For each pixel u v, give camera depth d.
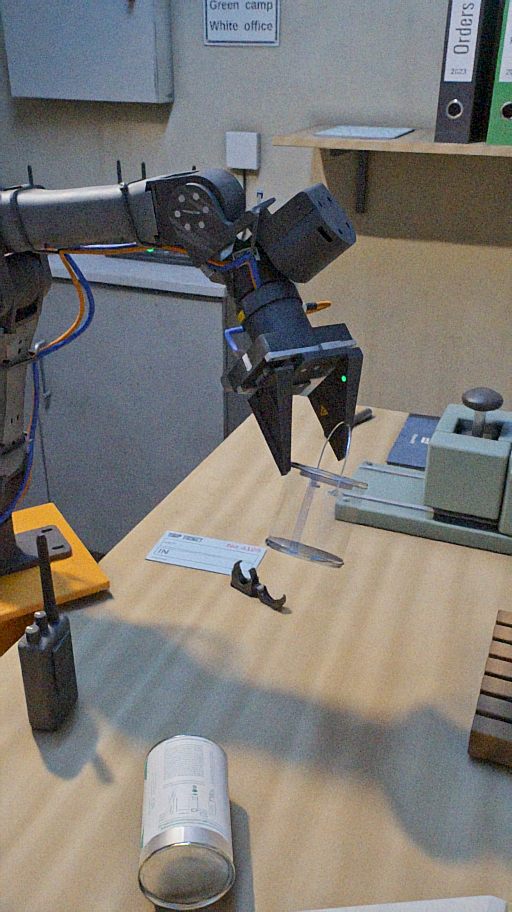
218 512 1.223
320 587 1.056
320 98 2.017
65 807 0.752
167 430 2.068
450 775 0.788
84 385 2.106
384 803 0.758
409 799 0.762
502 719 0.804
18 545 1.065
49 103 2.293
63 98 2.166
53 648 0.795
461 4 1.573
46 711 0.814
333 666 0.922
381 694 0.884
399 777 0.785
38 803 0.756
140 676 0.906
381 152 2.016
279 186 2.147
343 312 2.226
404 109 1.957
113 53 2.064
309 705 0.868
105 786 0.773
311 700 0.875
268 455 1.393
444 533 1.146
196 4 2.035
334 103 2.010
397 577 1.077
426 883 0.688
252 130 2.112
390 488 1.231
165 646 0.951
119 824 0.736
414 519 1.156
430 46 1.882
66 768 0.792
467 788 0.774
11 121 2.361
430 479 1.119
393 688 0.892
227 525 1.190
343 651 0.945
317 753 0.810
